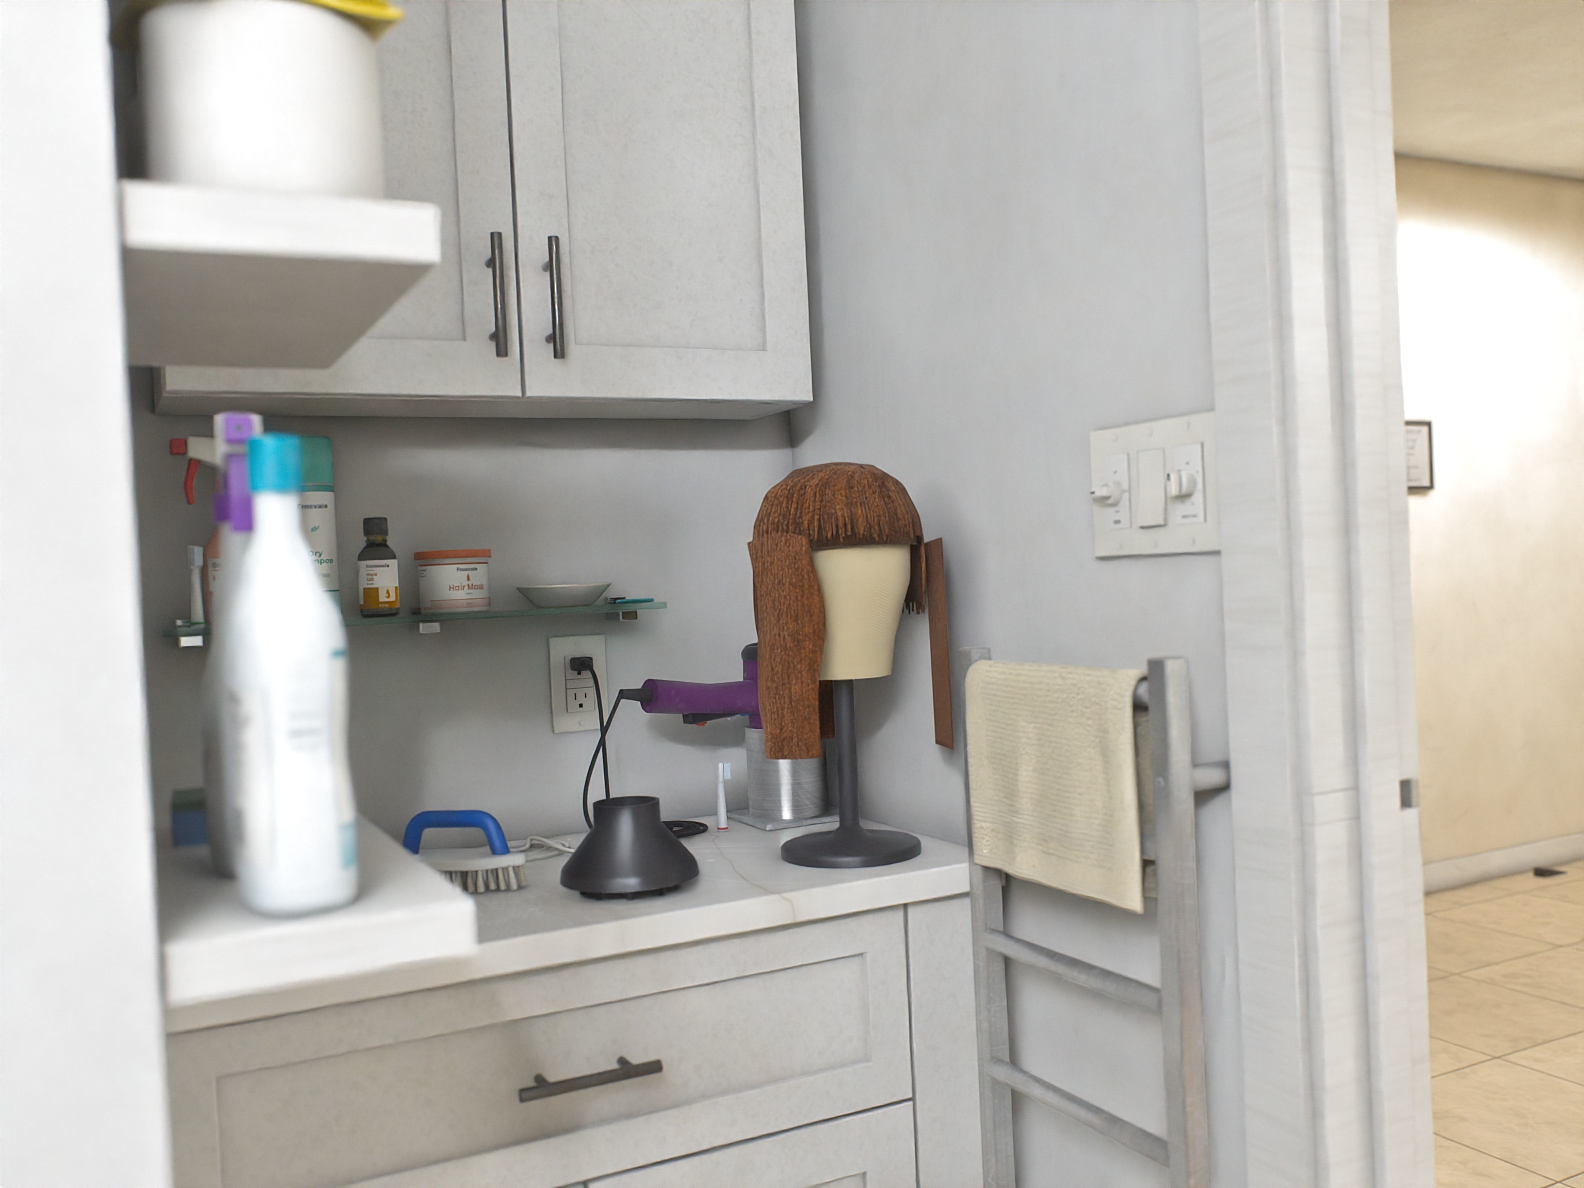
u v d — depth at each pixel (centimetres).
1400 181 460.1
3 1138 61.9
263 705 69.8
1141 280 121.4
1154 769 112.2
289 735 70.2
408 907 71.4
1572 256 500.9
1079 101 127.6
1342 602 108.9
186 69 68.9
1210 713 116.6
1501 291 483.0
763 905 130.3
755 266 161.7
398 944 70.8
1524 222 488.8
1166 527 119.4
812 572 136.7
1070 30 128.2
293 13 69.8
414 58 143.9
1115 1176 130.7
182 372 133.0
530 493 166.2
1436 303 467.7
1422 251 464.8
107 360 64.0
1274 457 107.4
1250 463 109.6
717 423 177.4
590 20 152.7
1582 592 502.2
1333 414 108.5
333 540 148.7
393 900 73.1
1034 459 136.2
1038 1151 141.3
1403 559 112.1
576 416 166.7
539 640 166.6
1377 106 111.0
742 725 178.7
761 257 161.6
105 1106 63.8
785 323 162.6
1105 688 115.3
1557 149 461.9
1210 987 118.2
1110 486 123.7
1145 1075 126.2
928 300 151.6
